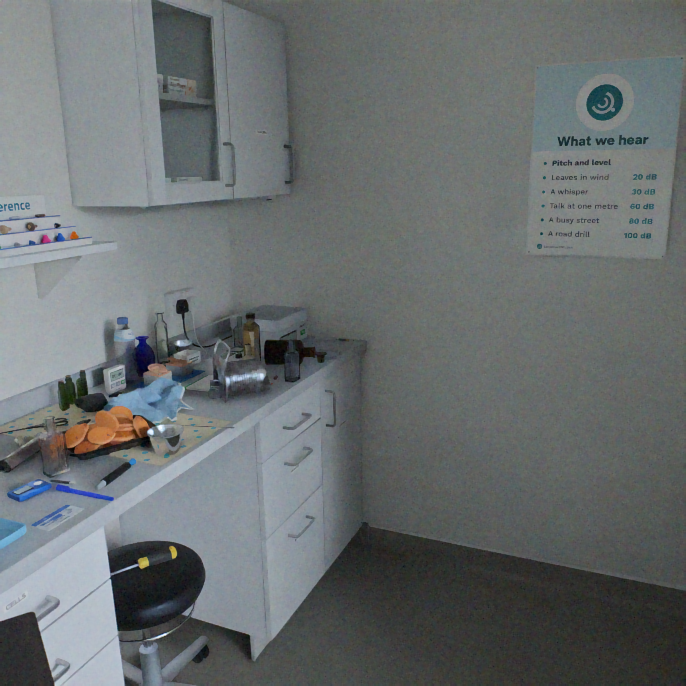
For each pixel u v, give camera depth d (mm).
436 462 2571
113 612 1399
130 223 2169
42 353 1885
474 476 2521
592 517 2374
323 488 2361
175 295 2364
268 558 2023
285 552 2126
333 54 2346
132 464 1490
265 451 1949
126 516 2218
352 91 2351
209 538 2090
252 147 2249
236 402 1896
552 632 2252
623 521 2332
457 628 2283
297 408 2117
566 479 2379
